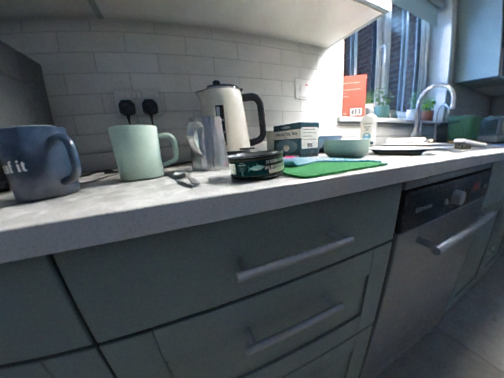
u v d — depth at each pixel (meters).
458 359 0.693
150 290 0.210
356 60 1.141
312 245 0.295
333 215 0.296
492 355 0.668
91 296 0.186
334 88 0.912
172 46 0.615
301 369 0.387
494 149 0.632
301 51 0.798
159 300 0.218
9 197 0.258
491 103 1.739
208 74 0.683
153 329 0.227
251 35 0.703
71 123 0.560
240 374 0.321
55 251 0.146
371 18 0.610
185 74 0.654
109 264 0.186
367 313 0.437
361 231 0.337
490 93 1.574
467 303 0.956
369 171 0.274
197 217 0.189
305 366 0.390
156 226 0.175
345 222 0.313
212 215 0.194
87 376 0.204
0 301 0.151
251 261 0.256
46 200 0.218
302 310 0.339
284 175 0.279
